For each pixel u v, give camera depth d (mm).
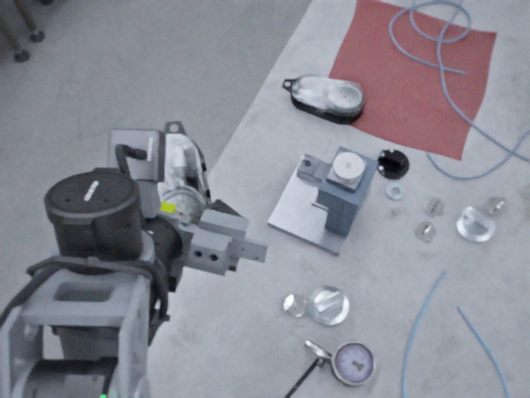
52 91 1956
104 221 366
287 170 868
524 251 812
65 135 1885
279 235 826
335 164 704
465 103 911
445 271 798
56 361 366
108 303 364
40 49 2029
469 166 867
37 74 1985
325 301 760
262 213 840
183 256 522
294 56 953
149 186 471
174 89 1954
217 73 1979
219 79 1969
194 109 1921
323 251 815
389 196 845
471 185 854
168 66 1993
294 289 793
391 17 983
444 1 992
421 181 858
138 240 401
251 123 902
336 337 766
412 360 753
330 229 808
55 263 353
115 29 2061
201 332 771
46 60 2009
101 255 381
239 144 887
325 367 751
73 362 365
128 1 2113
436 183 856
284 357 756
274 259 811
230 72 1980
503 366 749
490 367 748
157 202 496
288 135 892
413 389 738
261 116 907
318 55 953
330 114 881
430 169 866
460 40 962
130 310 355
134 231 393
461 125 895
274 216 822
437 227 828
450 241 819
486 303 782
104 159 1848
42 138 1882
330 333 768
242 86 1956
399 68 940
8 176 1827
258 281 798
